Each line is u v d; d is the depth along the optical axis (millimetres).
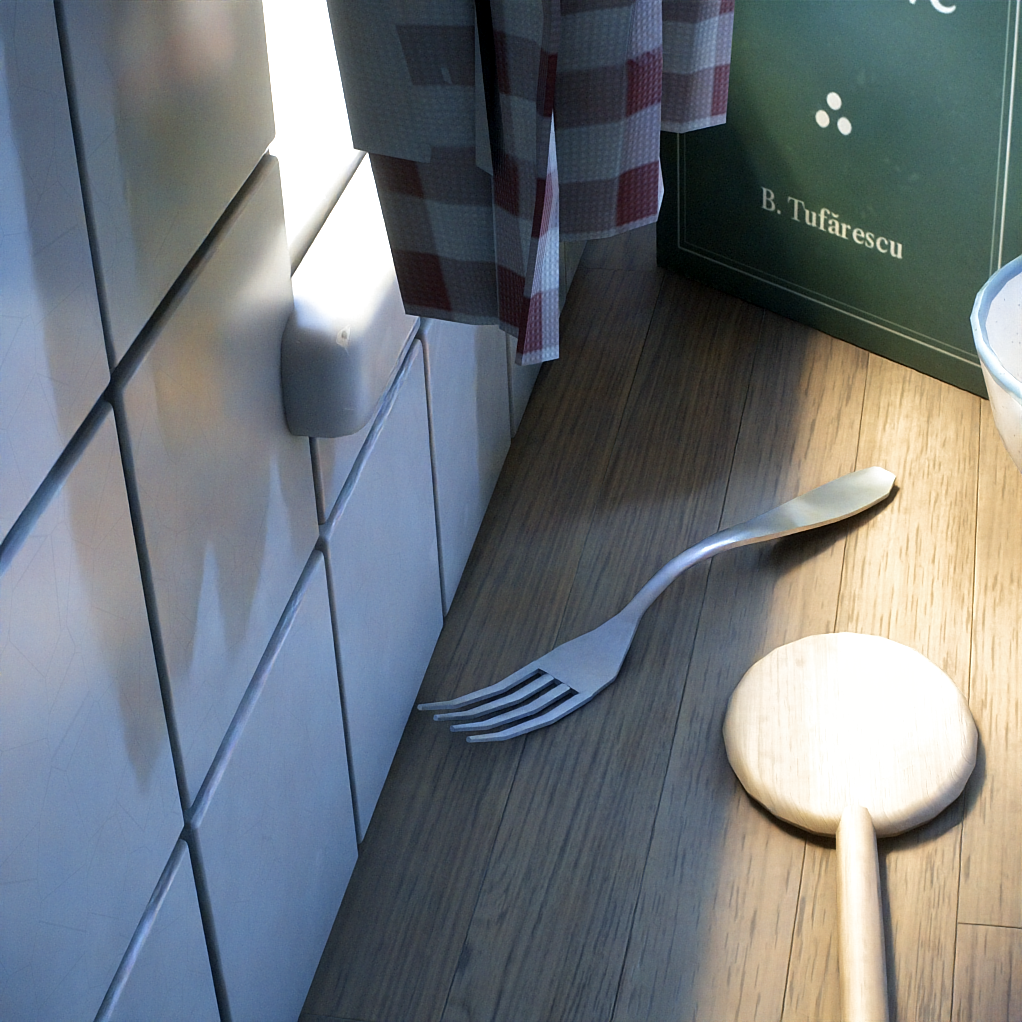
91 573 373
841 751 594
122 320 379
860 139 752
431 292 427
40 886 359
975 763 594
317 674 520
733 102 788
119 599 387
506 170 395
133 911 405
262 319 459
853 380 777
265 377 464
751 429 752
